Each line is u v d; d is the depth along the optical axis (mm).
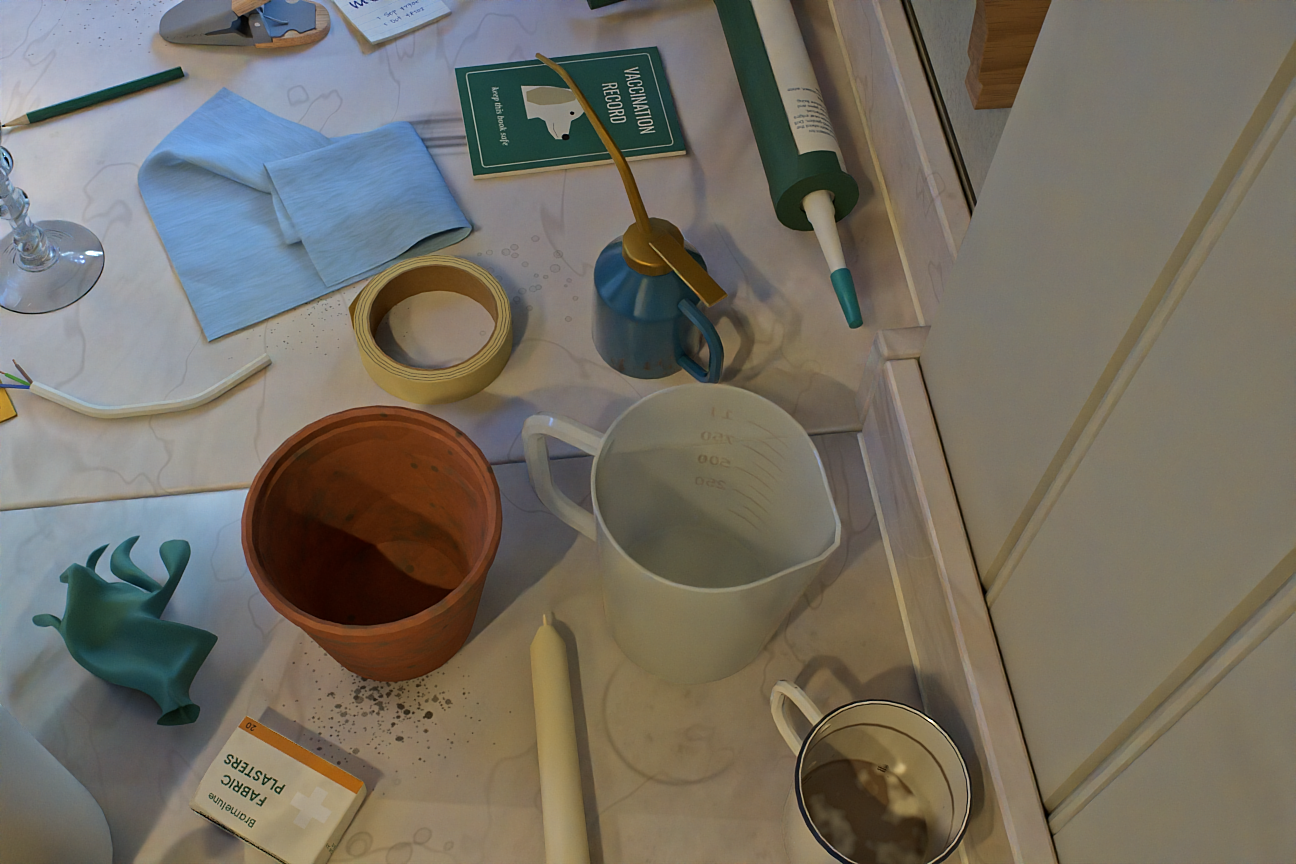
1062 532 589
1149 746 528
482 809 695
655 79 961
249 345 835
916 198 860
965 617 682
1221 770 470
